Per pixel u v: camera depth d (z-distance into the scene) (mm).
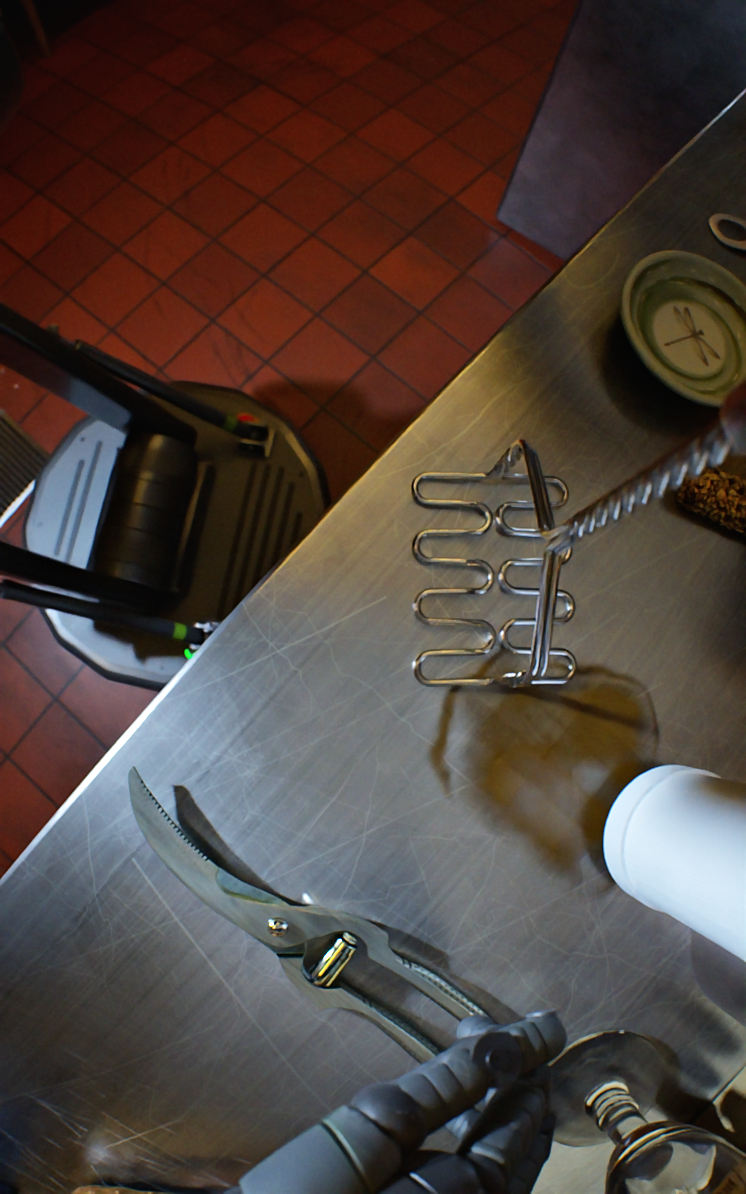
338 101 1402
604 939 279
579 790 286
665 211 330
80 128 1355
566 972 276
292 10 1445
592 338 315
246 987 267
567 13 1512
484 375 308
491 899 278
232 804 277
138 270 1310
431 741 286
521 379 309
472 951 275
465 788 284
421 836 280
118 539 866
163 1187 250
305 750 282
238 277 1320
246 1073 262
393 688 287
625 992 276
